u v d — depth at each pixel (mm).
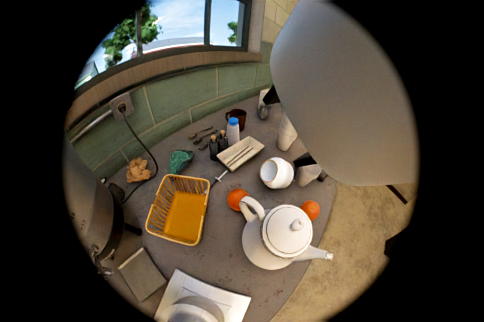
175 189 356
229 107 797
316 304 445
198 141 540
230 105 855
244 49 757
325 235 903
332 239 864
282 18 629
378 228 822
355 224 933
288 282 210
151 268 197
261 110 671
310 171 420
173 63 371
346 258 697
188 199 358
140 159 428
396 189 1104
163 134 554
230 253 267
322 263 719
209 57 477
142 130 446
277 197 389
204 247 271
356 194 1209
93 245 81
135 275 165
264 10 478
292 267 239
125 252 202
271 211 214
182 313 96
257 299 181
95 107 217
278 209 214
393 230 712
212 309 129
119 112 292
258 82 957
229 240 291
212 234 298
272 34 698
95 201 124
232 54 561
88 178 122
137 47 285
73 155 87
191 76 502
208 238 289
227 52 530
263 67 886
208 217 330
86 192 106
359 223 932
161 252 238
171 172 395
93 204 116
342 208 1088
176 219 310
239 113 606
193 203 351
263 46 727
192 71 489
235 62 650
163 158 463
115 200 201
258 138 587
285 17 639
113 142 343
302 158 61
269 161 371
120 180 363
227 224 322
